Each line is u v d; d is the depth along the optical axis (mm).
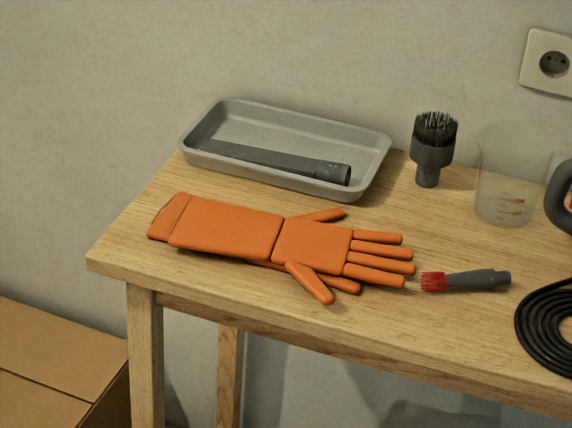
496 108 1311
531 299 1134
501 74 1282
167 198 1250
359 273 1119
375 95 1362
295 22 1343
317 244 1156
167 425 1884
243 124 1406
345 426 1731
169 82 1465
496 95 1300
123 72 1484
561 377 1029
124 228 1192
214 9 1374
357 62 1344
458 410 1622
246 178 1295
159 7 1401
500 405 1586
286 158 1301
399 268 1132
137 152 1557
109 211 1645
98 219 1663
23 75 1552
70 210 1674
